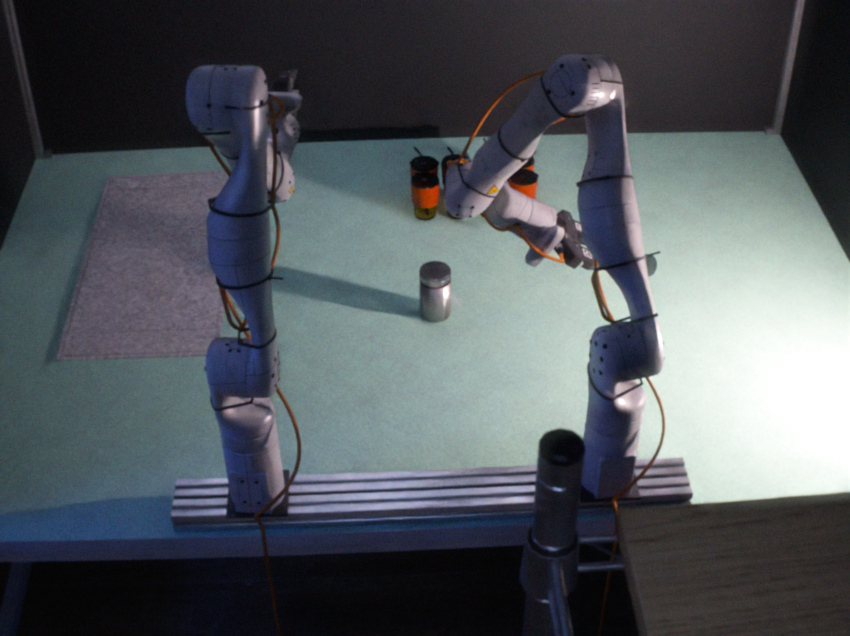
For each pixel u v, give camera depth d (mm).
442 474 2022
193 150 2909
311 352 2325
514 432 2157
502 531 1998
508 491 1992
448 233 2636
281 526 1972
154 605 2705
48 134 2862
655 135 2973
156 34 2715
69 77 2767
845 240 2582
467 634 2655
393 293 2470
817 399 2224
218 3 2678
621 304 2445
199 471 2076
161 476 2065
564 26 2777
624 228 1782
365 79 2834
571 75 1760
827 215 2684
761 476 2071
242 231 1658
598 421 1878
